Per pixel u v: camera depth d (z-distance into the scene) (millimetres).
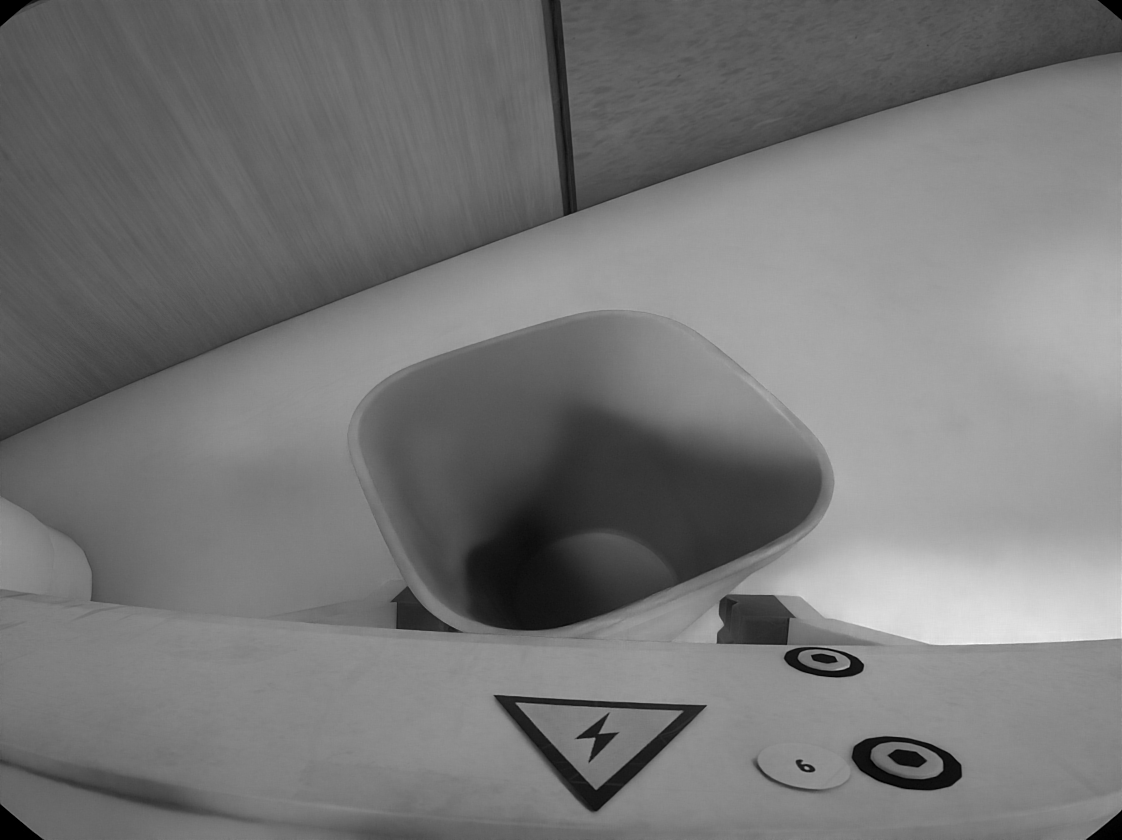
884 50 349
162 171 198
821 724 51
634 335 119
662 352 119
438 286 282
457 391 118
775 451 102
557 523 178
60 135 171
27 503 210
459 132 250
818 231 294
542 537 180
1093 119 386
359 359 251
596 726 51
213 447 223
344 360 251
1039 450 199
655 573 176
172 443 226
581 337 119
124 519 203
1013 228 290
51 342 220
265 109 202
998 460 197
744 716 53
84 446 228
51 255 197
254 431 227
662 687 59
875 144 357
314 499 205
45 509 208
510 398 126
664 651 68
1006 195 312
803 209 308
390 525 87
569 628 75
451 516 136
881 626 163
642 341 119
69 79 160
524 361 119
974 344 235
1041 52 450
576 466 156
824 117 370
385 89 219
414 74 221
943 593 168
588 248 295
